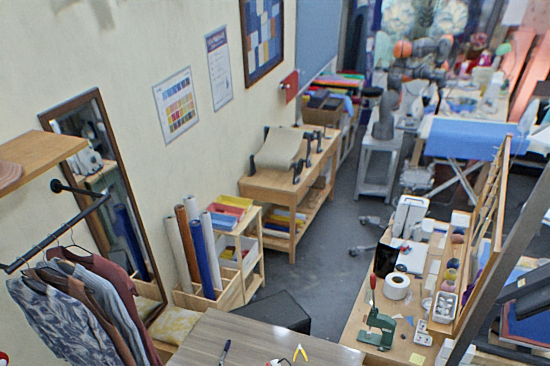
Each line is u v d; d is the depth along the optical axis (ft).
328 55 15.621
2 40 4.963
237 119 10.692
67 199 6.411
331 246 13.880
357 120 20.000
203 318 7.749
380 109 13.551
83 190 5.970
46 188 6.013
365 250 13.218
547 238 13.863
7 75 5.108
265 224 13.363
